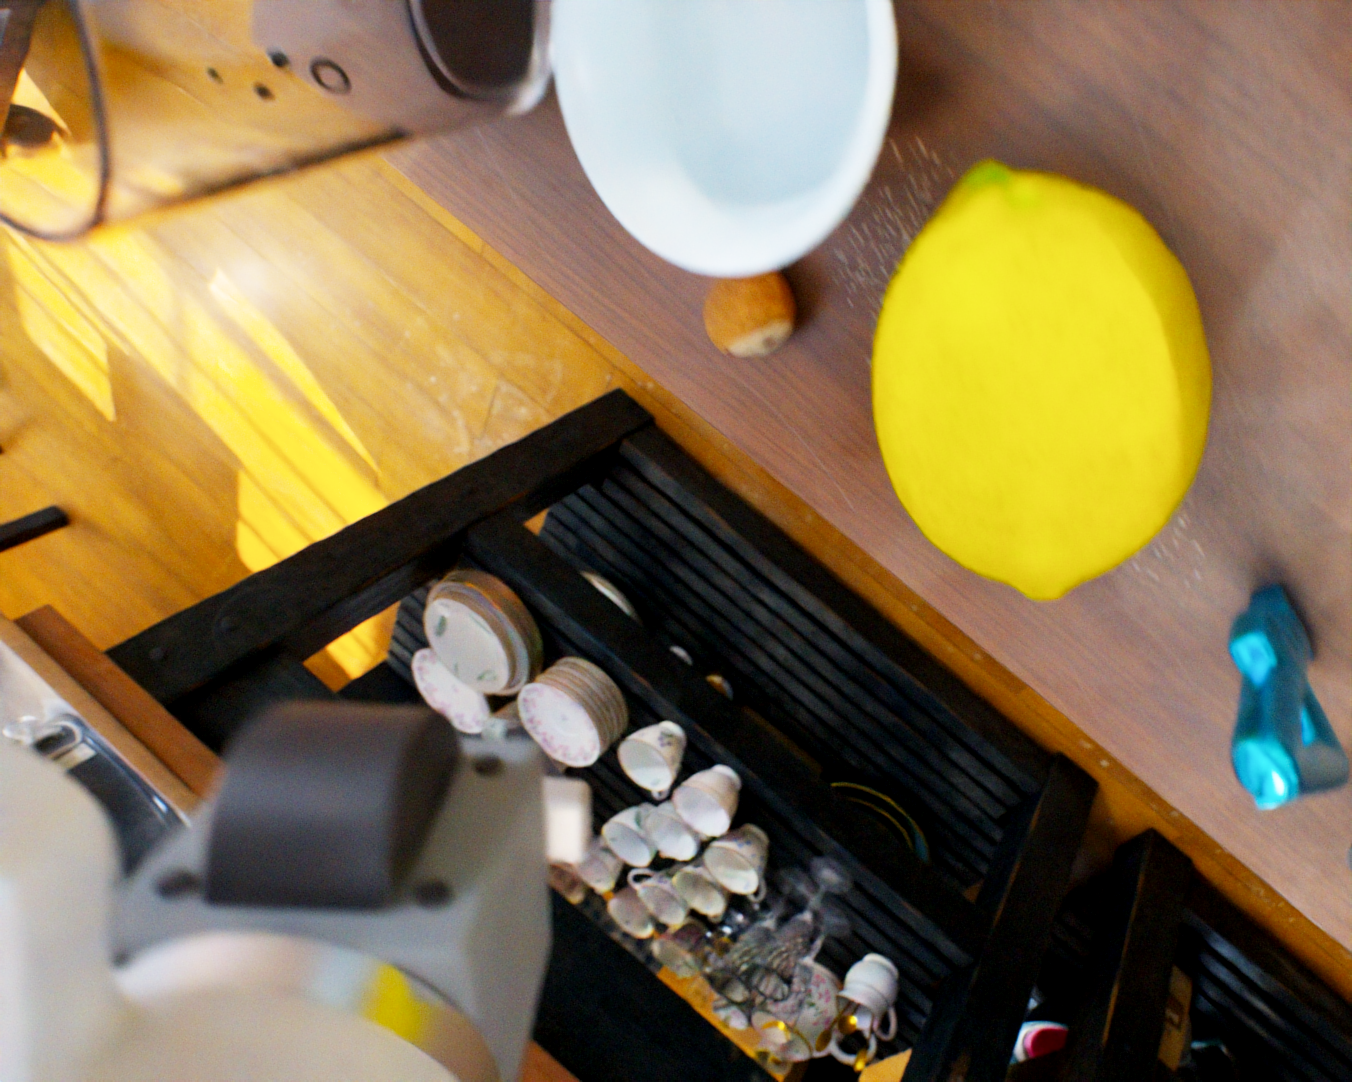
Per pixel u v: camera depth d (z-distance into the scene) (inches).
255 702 36.52
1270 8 6.89
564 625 46.47
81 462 107.36
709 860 47.13
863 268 9.58
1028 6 7.65
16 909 3.56
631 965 37.03
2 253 90.78
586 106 8.12
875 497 11.02
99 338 89.94
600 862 55.42
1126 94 7.63
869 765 61.15
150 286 80.62
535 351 61.65
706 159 8.97
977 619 11.22
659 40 8.40
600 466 57.06
